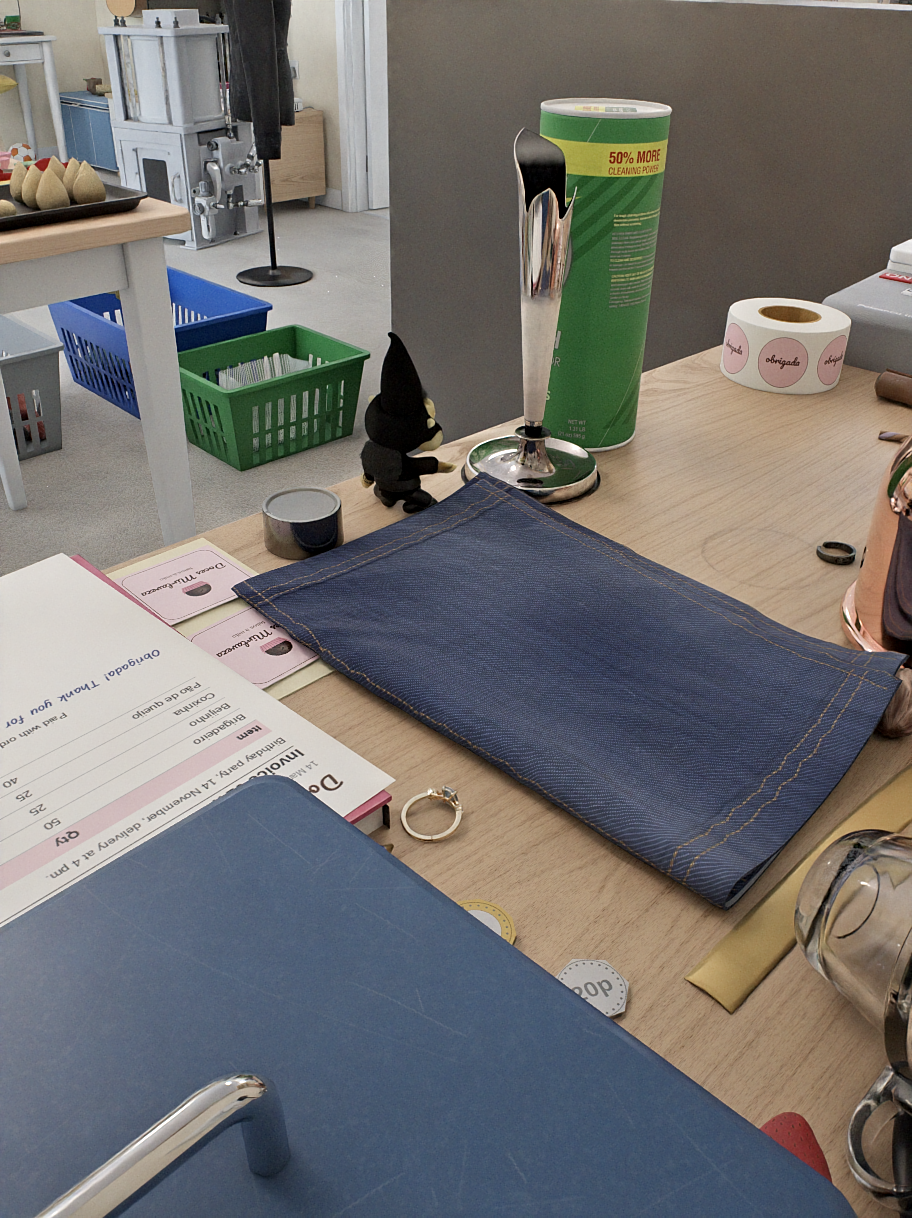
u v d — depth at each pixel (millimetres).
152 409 1500
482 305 2230
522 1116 162
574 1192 152
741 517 511
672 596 435
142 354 1454
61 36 5966
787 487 541
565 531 482
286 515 465
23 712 348
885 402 652
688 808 323
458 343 2282
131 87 4104
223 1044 172
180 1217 147
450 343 2284
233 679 366
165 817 307
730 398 652
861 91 1928
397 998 181
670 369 698
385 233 4585
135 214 1351
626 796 320
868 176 2009
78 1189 127
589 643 404
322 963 187
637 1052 172
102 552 2080
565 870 310
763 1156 156
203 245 4314
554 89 1981
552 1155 156
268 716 349
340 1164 155
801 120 1967
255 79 3332
